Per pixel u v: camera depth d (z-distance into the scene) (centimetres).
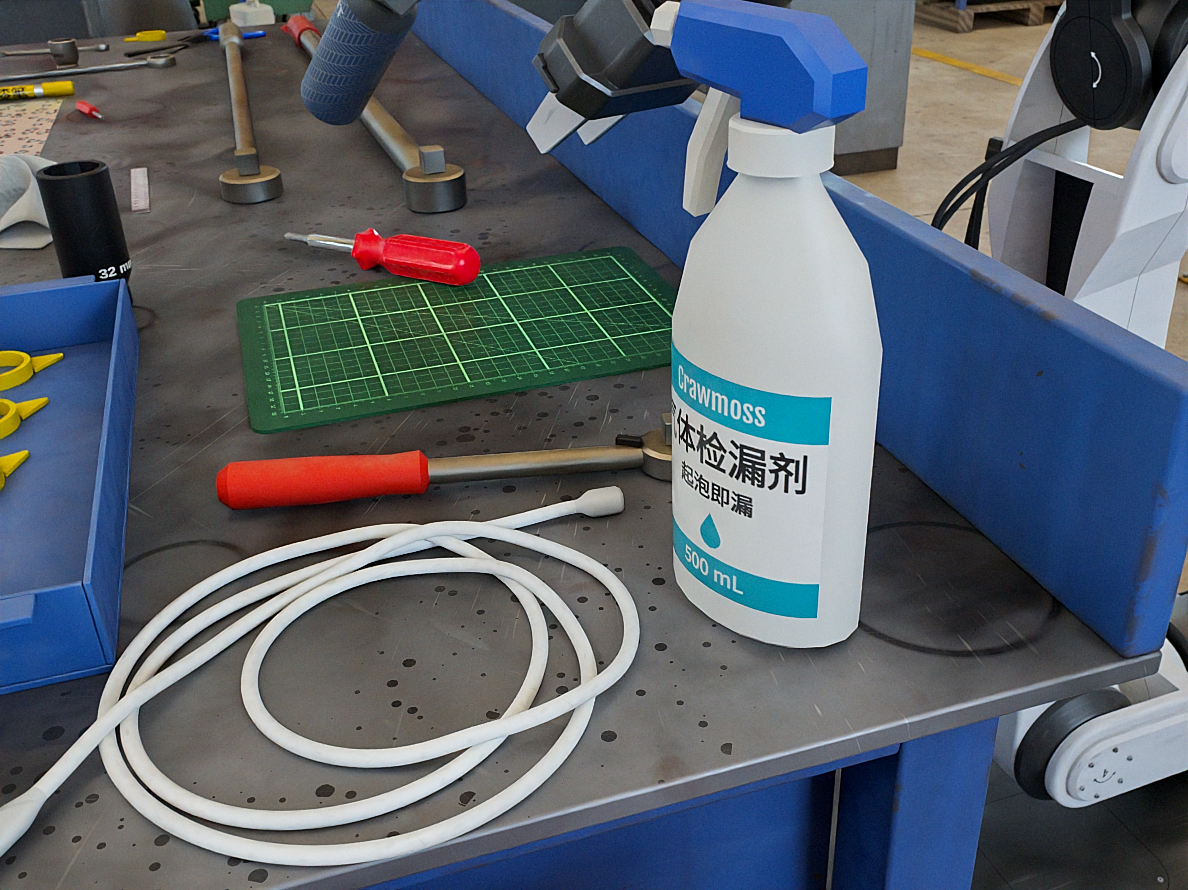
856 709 44.6
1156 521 43.3
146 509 59.6
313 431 66.5
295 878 38.5
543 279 85.9
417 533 53.8
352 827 40.3
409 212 102.5
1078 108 94.8
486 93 141.3
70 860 39.5
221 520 58.3
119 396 64.1
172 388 72.2
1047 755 117.7
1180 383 41.2
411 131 128.7
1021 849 123.9
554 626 49.8
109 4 556.5
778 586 46.0
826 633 46.9
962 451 54.9
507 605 51.2
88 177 78.8
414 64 163.3
